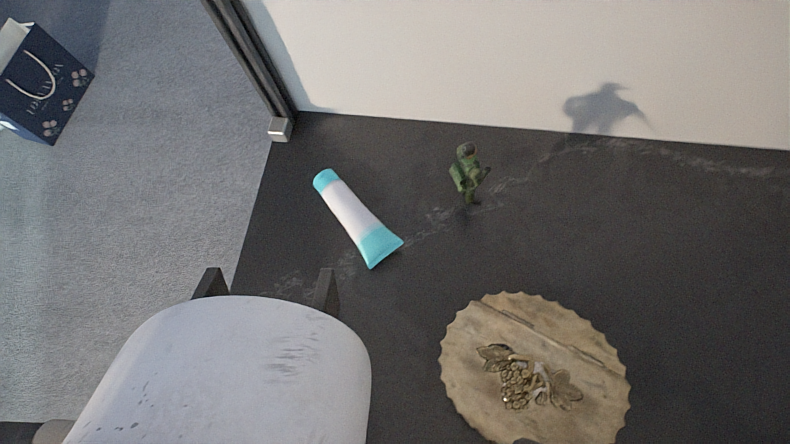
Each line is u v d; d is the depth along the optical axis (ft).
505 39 1.248
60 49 5.422
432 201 1.560
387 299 1.473
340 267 1.526
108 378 0.414
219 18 1.271
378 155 1.642
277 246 1.579
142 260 4.977
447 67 1.388
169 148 5.398
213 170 5.227
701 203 1.445
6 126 5.452
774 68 1.182
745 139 1.456
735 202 1.433
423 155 1.619
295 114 1.728
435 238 1.517
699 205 1.444
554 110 1.487
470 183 1.374
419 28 1.265
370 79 1.503
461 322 1.148
